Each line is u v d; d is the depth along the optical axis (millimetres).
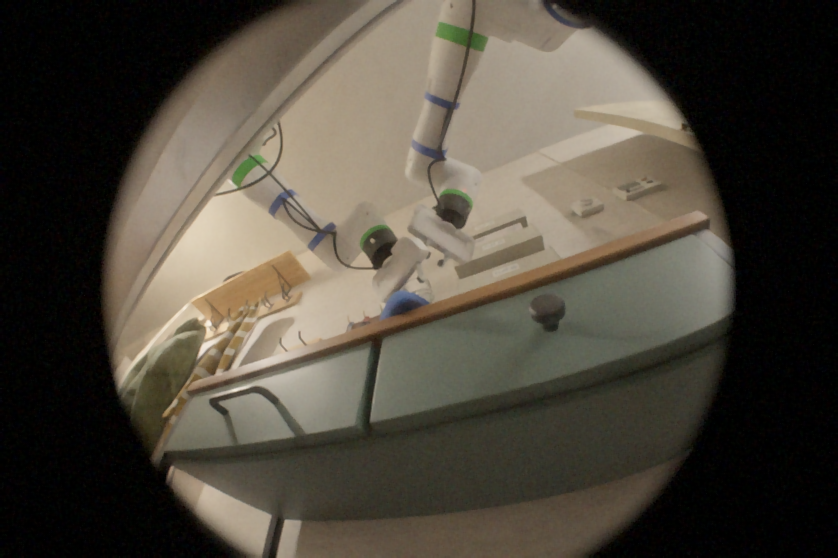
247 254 2042
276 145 1590
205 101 149
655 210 752
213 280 2189
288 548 455
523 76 1367
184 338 1188
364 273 1274
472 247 772
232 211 1837
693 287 203
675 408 223
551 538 332
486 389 223
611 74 1314
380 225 742
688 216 255
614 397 205
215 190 228
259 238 1963
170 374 1021
